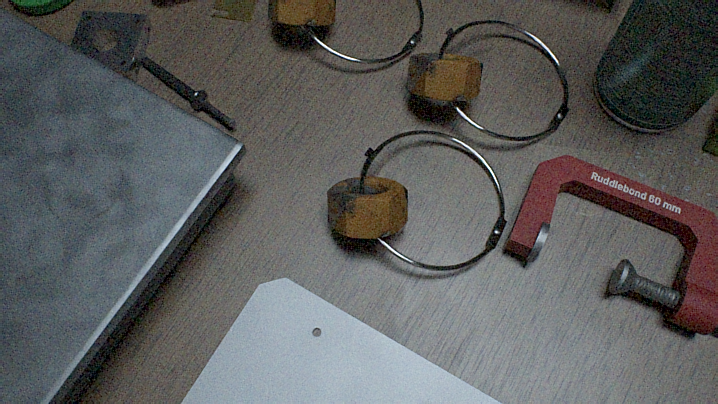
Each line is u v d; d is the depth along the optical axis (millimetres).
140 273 273
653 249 316
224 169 293
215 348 305
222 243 326
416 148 345
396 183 310
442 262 318
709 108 348
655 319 302
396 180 337
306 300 311
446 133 348
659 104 314
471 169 338
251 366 299
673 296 291
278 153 347
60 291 271
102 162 296
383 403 290
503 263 317
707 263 297
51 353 261
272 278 318
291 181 339
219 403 292
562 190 327
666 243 318
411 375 294
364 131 350
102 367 303
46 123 306
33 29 331
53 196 290
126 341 307
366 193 318
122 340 308
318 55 372
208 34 382
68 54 323
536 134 336
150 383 299
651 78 302
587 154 339
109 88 313
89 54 364
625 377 292
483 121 350
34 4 383
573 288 310
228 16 385
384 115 354
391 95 359
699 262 297
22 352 261
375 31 378
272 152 347
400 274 316
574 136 344
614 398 288
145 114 306
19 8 390
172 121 304
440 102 356
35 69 320
